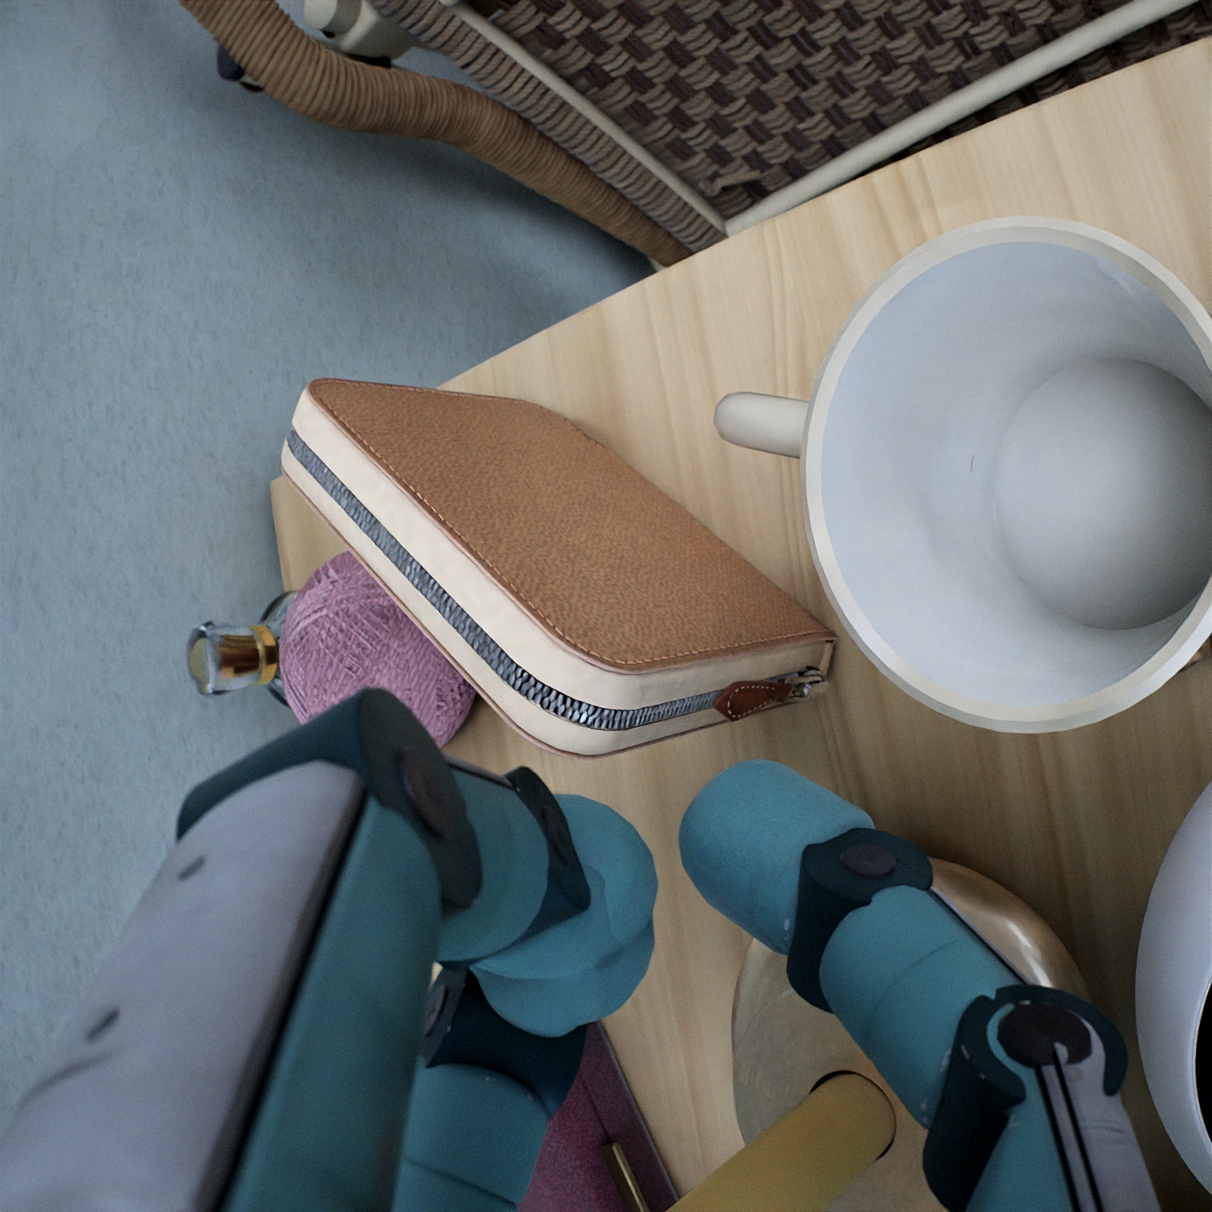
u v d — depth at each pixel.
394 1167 0.051
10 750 0.331
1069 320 0.188
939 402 0.199
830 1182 0.188
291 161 0.482
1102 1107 0.084
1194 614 0.135
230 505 0.426
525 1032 0.117
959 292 0.168
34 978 0.320
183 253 0.424
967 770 0.256
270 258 0.463
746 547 0.293
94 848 0.349
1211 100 0.203
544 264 0.628
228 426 0.431
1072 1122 0.082
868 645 0.167
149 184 0.414
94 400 0.381
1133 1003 0.230
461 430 0.273
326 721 0.077
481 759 0.364
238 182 0.454
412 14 0.425
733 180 0.542
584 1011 0.119
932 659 0.170
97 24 0.399
